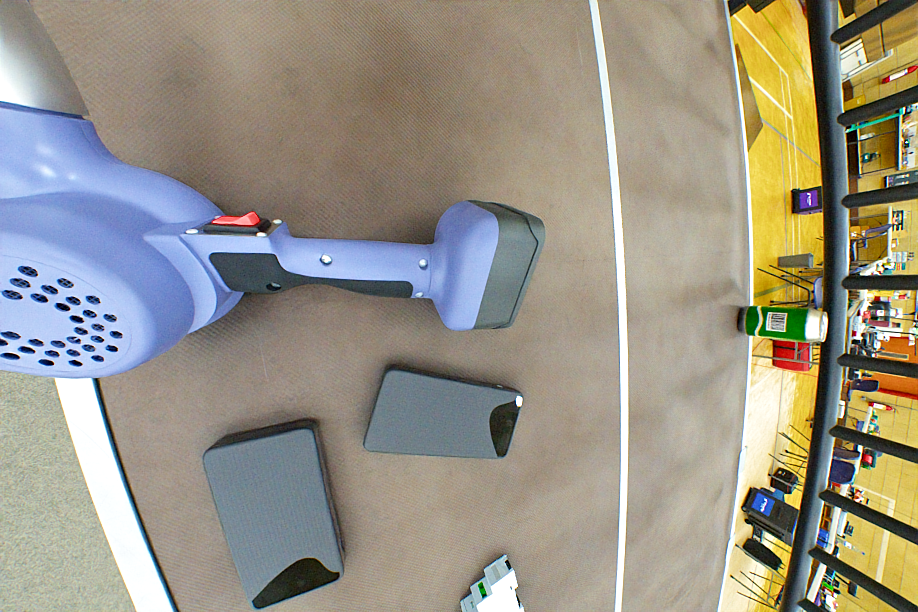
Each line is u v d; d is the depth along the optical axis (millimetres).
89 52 104
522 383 235
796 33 3319
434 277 136
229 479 132
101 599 594
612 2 268
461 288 129
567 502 270
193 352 135
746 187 443
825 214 366
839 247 355
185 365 134
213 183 135
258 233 92
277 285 109
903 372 306
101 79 107
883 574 5665
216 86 131
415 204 186
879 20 284
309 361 162
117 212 71
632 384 307
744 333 436
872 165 5254
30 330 59
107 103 110
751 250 459
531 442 243
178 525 132
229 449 132
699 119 358
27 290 54
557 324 249
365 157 169
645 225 303
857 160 5464
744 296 453
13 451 518
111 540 117
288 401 157
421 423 180
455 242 125
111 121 111
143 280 71
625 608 345
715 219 386
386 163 175
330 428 169
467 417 195
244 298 145
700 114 359
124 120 114
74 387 110
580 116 250
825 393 387
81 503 576
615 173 275
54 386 550
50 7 98
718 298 401
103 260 62
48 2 98
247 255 93
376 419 167
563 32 237
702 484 422
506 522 236
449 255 131
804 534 416
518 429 236
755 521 2720
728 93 406
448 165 195
